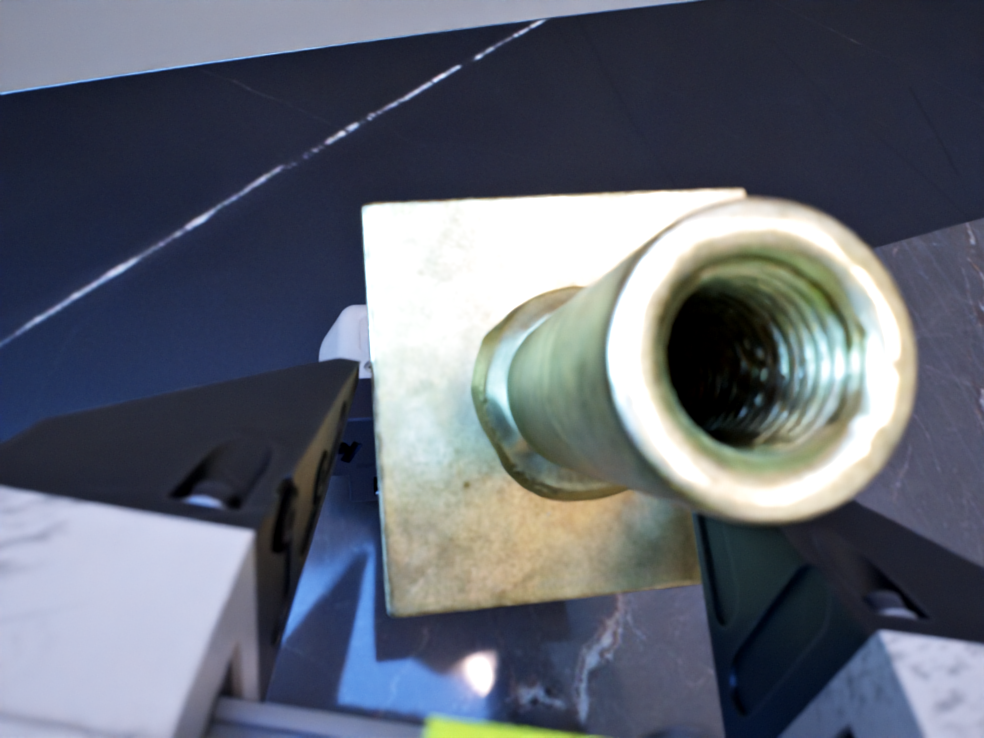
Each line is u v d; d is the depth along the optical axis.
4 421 0.209
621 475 0.073
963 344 0.279
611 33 0.336
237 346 0.232
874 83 0.351
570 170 0.291
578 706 0.196
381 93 0.294
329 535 0.207
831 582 0.081
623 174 0.294
